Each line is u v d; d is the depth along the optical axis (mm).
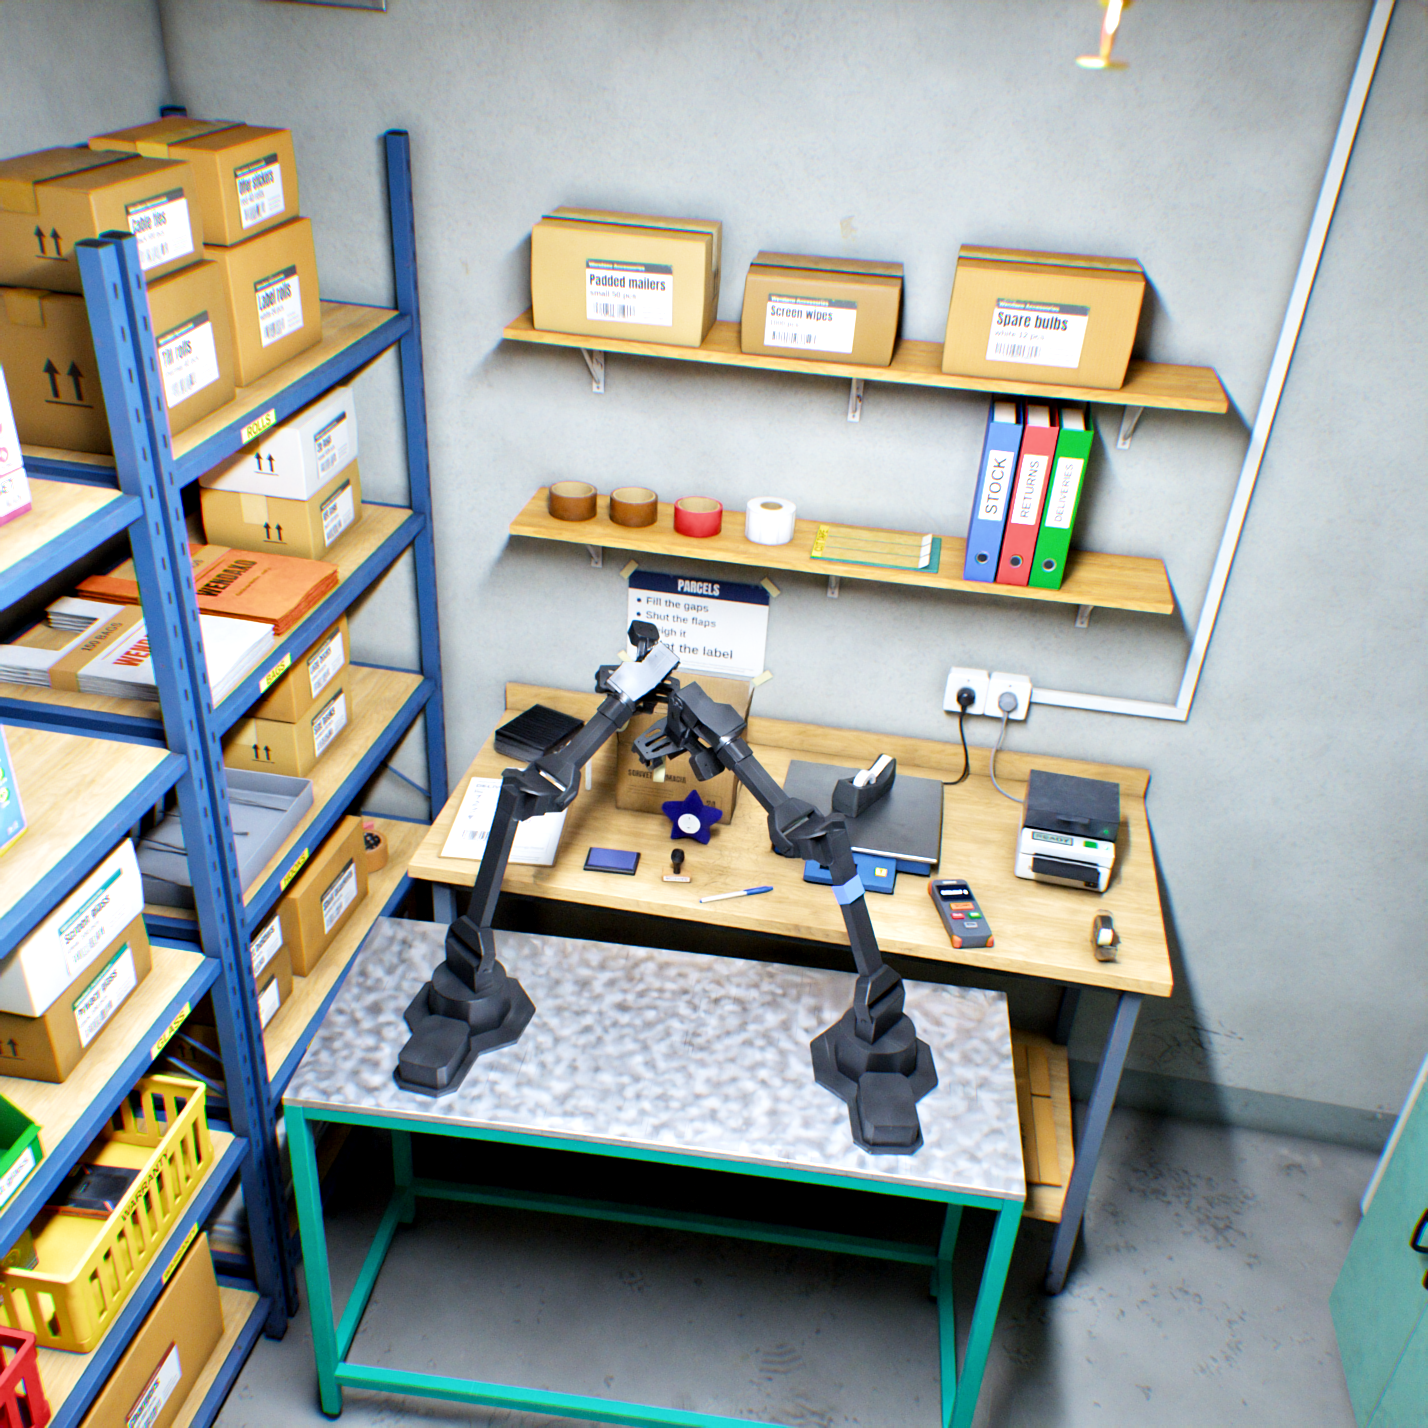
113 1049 2087
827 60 2391
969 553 2565
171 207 1979
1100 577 2633
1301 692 2822
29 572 1649
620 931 3457
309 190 2657
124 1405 2297
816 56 2391
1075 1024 3353
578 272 2433
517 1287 2913
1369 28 2225
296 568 2547
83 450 1964
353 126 2584
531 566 2976
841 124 2437
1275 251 2422
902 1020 2319
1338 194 2363
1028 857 2667
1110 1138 3365
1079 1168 2770
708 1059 2332
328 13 2494
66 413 1937
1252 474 2600
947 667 2926
